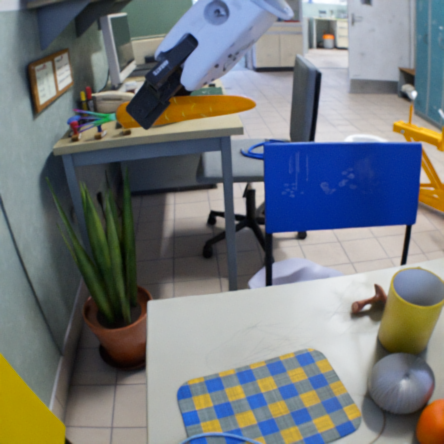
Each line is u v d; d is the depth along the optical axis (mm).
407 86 4453
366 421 394
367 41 4408
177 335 539
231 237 1539
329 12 8972
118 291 1199
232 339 527
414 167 895
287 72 6085
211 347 517
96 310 1377
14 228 1073
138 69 2290
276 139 1917
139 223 2277
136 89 1772
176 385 466
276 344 513
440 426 321
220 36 283
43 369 1137
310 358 485
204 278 1824
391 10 4165
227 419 418
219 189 2577
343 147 881
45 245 1313
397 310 442
